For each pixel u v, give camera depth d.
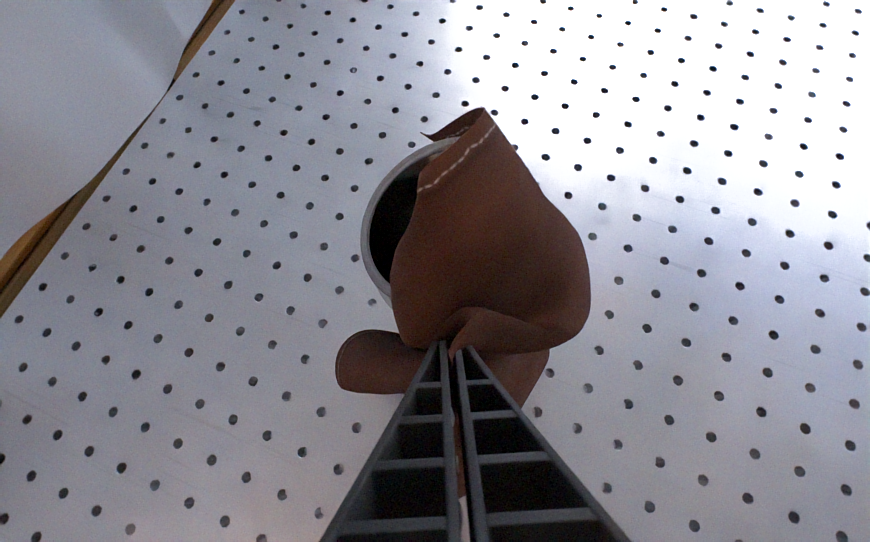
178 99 0.363
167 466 0.264
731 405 0.263
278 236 0.313
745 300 0.284
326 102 0.352
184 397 0.278
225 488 0.259
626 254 0.298
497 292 0.130
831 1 0.366
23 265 0.486
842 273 0.288
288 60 0.368
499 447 0.092
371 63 0.364
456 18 0.377
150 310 0.298
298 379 0.279
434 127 0.340
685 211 0.307
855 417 0.258
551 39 0.365
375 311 0.292
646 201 0.311
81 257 0.314
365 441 0.265
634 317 0.284
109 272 0.309
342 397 0.274
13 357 0.291
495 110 0.344
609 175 0.321
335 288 0.299
